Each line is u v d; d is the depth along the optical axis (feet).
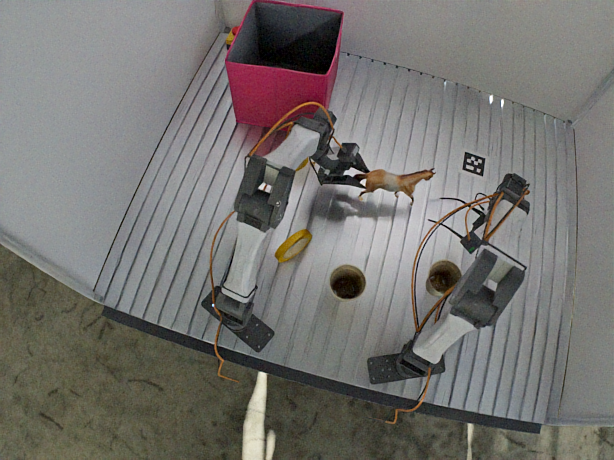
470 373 3.530
